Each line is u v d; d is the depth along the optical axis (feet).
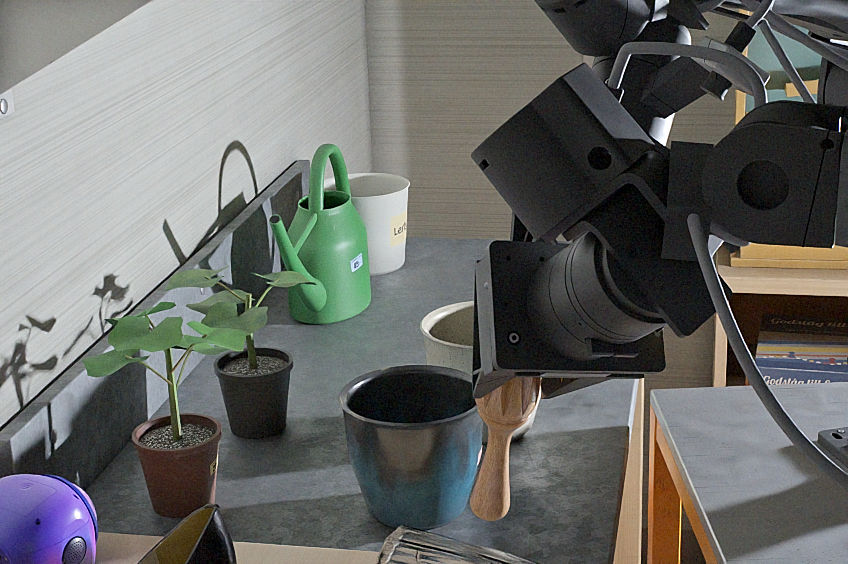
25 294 4.415
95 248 4.907
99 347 4.868
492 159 2.338
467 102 8.629
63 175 4.647
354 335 5.978
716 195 2.206
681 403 4.905
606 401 5.258
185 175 5.725
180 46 5.628
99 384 4.801
